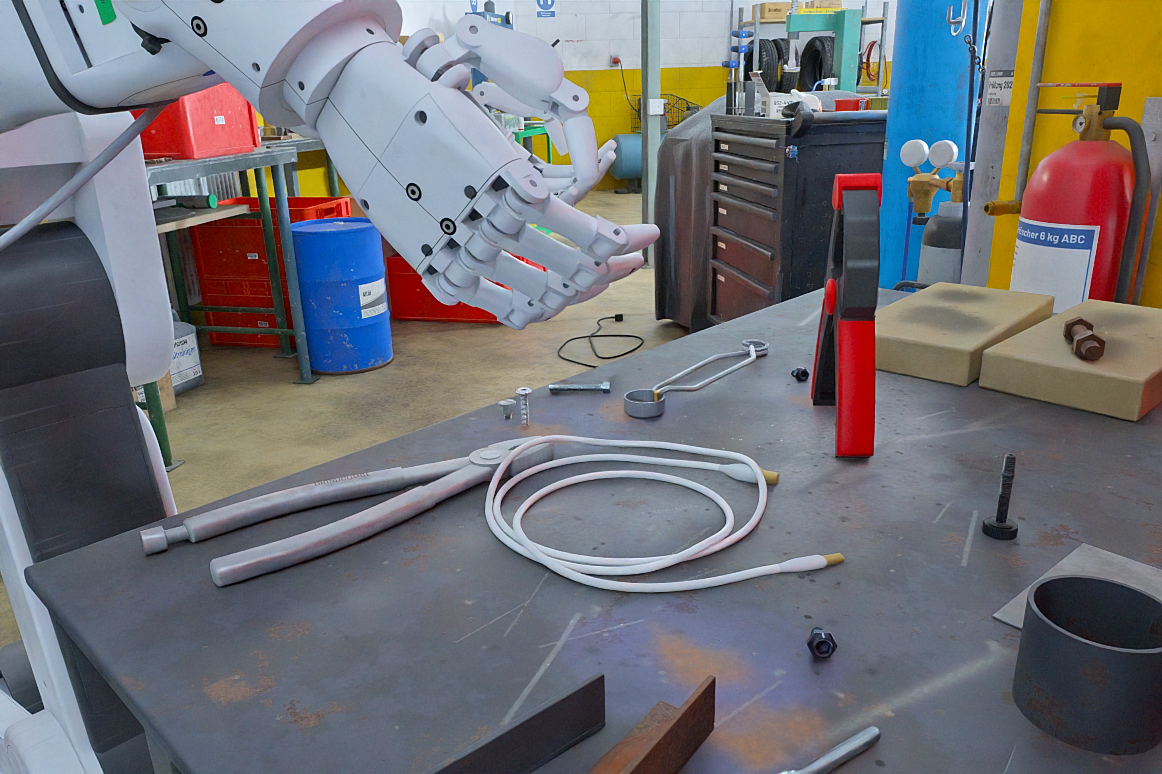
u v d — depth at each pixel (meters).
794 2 6.664
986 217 1.619
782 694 0.360
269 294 3.867
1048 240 1.151
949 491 0.529
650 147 5.156
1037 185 1.162
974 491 0.528
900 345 0.728
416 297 4.295
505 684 0.371
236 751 0.338
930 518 0.498
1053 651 0.325
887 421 0.639
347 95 0.377
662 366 0.778
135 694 0.373
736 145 3.149
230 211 3.490
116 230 0.713
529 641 0.399
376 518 0.494
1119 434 0.603
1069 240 1.133
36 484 0.707
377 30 0.381
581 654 0.389
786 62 8.760
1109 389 0.628
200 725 0.353
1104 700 0.317
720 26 9.129
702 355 0.805
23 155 0.666
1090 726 0.322
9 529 0.702
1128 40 1.195
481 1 7.746
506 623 0.413
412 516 0.514
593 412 0.675
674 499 0.530
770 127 2.797
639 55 9.045
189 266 4.080
